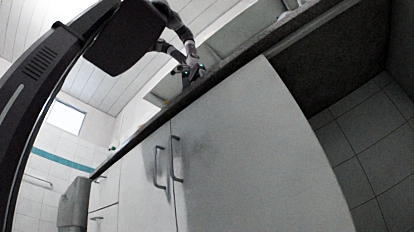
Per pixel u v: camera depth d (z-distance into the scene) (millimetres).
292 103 309
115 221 558
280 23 385
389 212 370
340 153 610
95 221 695
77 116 2400
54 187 1551
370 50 458
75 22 351
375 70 549
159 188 432
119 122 2686
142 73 2357
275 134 309
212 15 1860
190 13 1801
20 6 1039
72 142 2061
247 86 405
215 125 422
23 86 183
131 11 588
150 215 440
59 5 1282
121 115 2760
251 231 257
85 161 2106
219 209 317
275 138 306
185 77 962
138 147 647
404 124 436
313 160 243
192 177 400
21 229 945
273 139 308
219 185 342
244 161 329
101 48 683
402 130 438
